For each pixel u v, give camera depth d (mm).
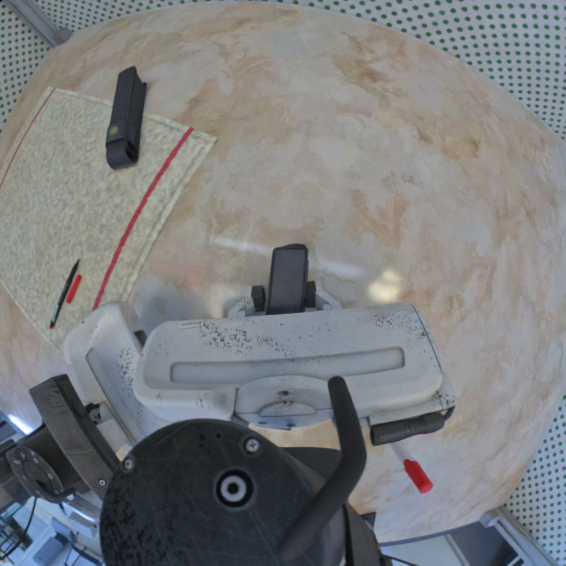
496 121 282
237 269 285
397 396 111
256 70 277
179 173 277
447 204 286
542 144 284
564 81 152
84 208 276
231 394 120
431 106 281
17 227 274
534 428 302
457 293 289
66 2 153
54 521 1079
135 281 282
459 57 269
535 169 286
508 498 304
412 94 280
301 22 274
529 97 251
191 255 284
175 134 275
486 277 289
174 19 269
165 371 135
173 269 284
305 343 145
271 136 281
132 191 277
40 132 269
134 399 169
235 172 282
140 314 285
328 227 285
